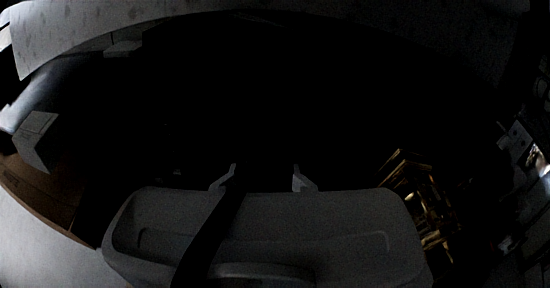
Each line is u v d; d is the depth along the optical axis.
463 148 0.241
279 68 0.275
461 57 0.188
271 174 0.199
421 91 0.570
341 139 0.195
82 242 0.311
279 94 0.152
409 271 0.067
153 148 0.691
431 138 0.210
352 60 0.489
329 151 0.206
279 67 0.274
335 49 0.465
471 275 0.525
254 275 0.062
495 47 0.158
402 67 0.713
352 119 0.177
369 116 0.176
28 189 0.189
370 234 0.094
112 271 0.323
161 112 0.281
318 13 0.162
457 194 0.239
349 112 0.171
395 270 0.069
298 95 0.154
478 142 0.478
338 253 0.085
